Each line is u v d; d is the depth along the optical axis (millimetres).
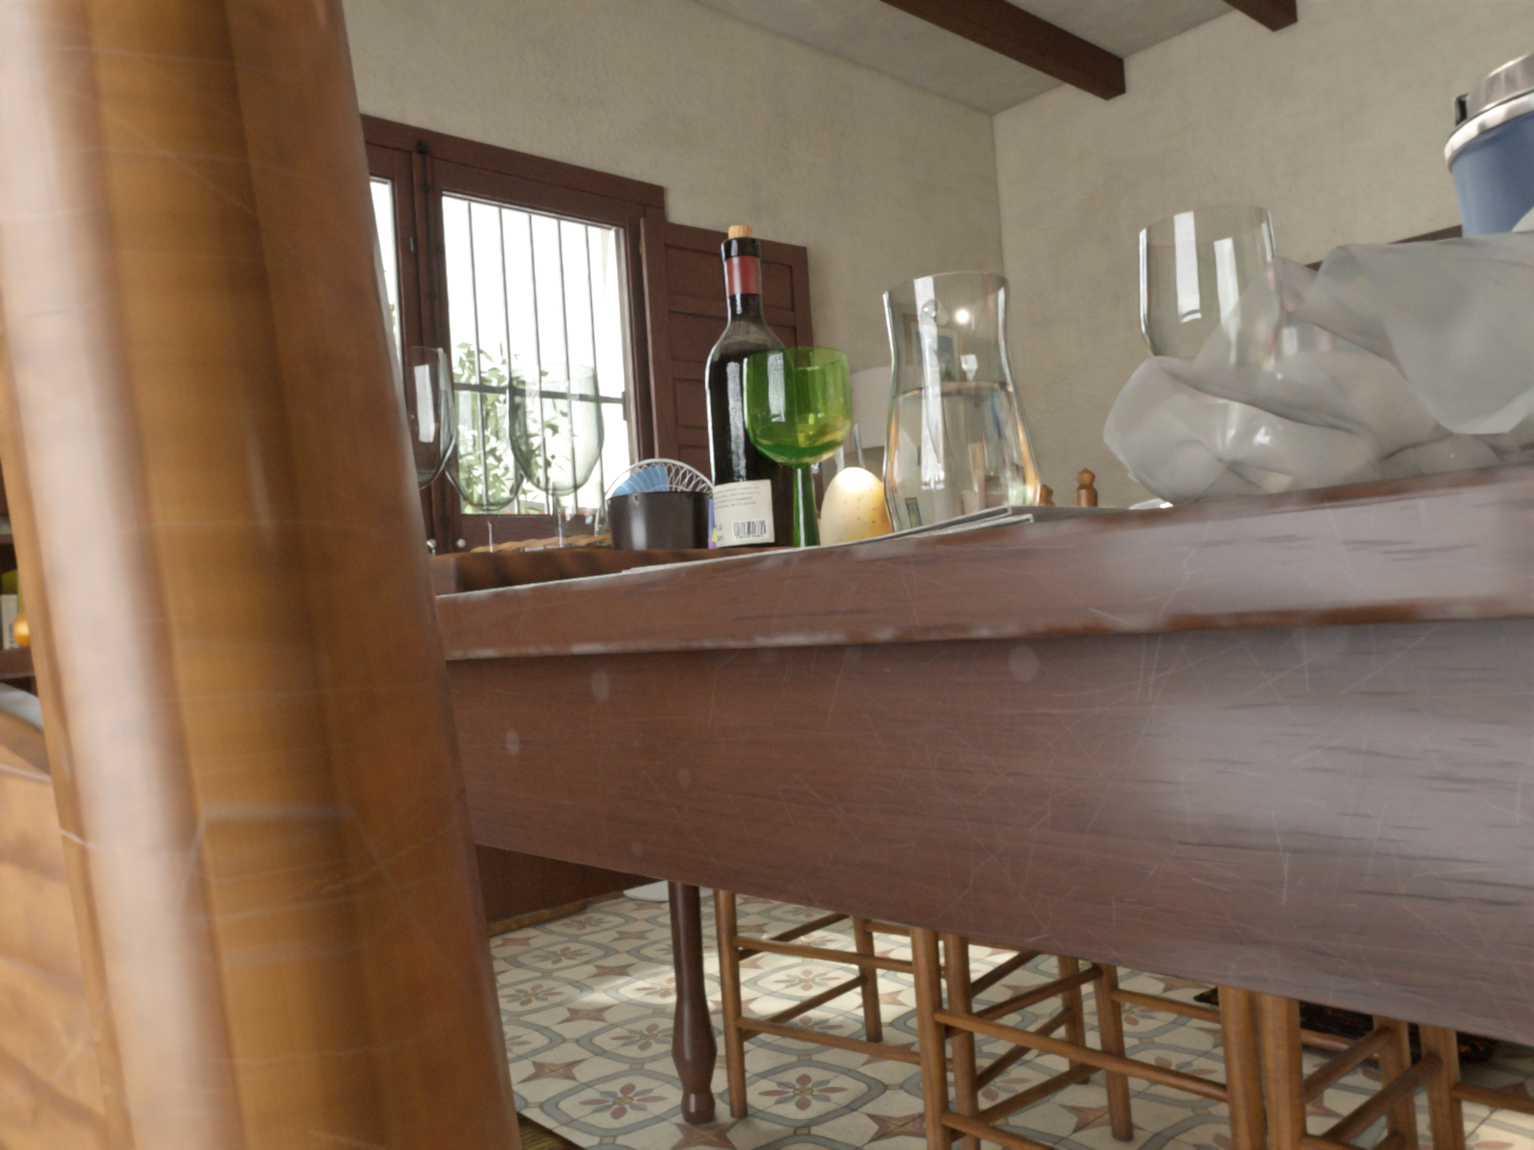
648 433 3800
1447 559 220
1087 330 4904
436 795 104
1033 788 354
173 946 93
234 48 94
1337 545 234
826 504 986
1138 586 266
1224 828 311
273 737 94
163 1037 93
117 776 93
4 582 2505
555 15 3701
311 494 96
